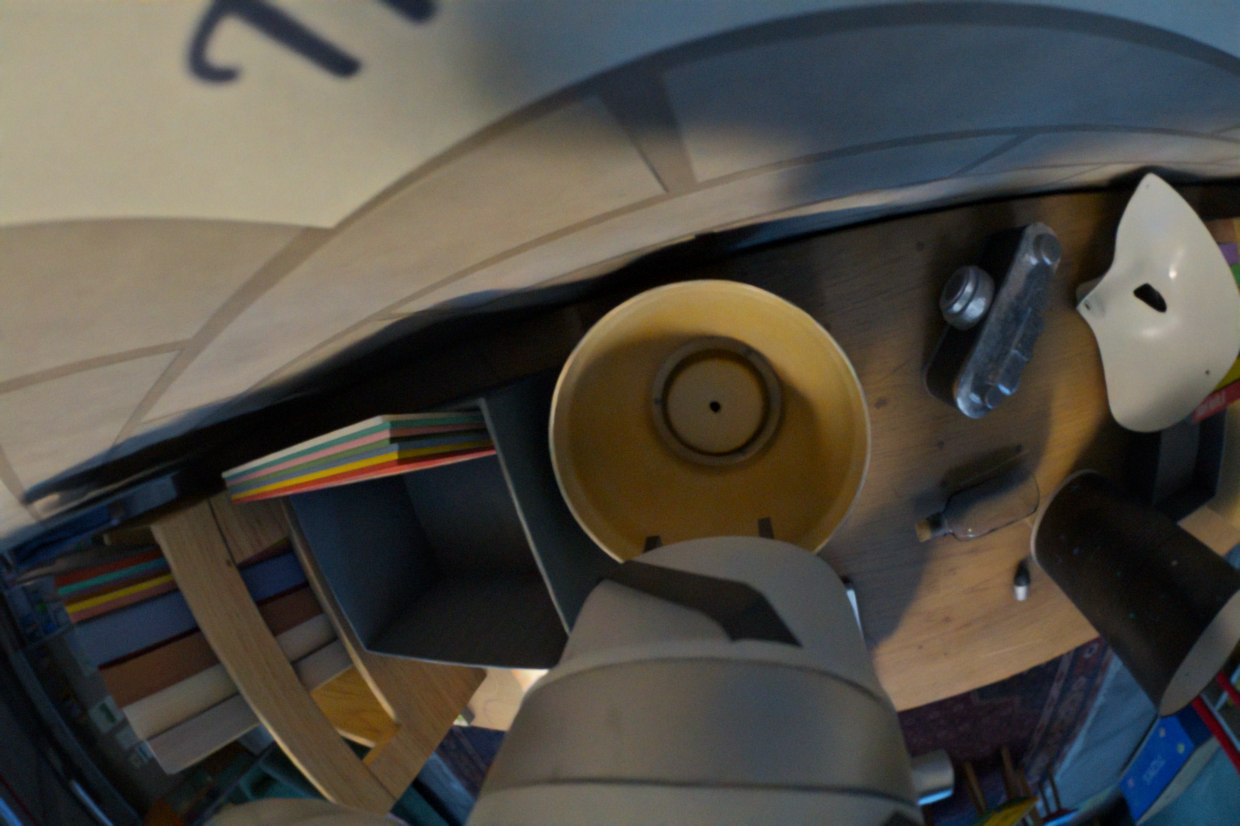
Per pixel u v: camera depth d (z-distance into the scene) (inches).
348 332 6.39
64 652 76.15
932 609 12.20
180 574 6.81
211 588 7.58
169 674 5.74
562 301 12.77
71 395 2.12
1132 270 6.77
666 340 11.28
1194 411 6.00
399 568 14.03
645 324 10.17
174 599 6.80
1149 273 6.46
